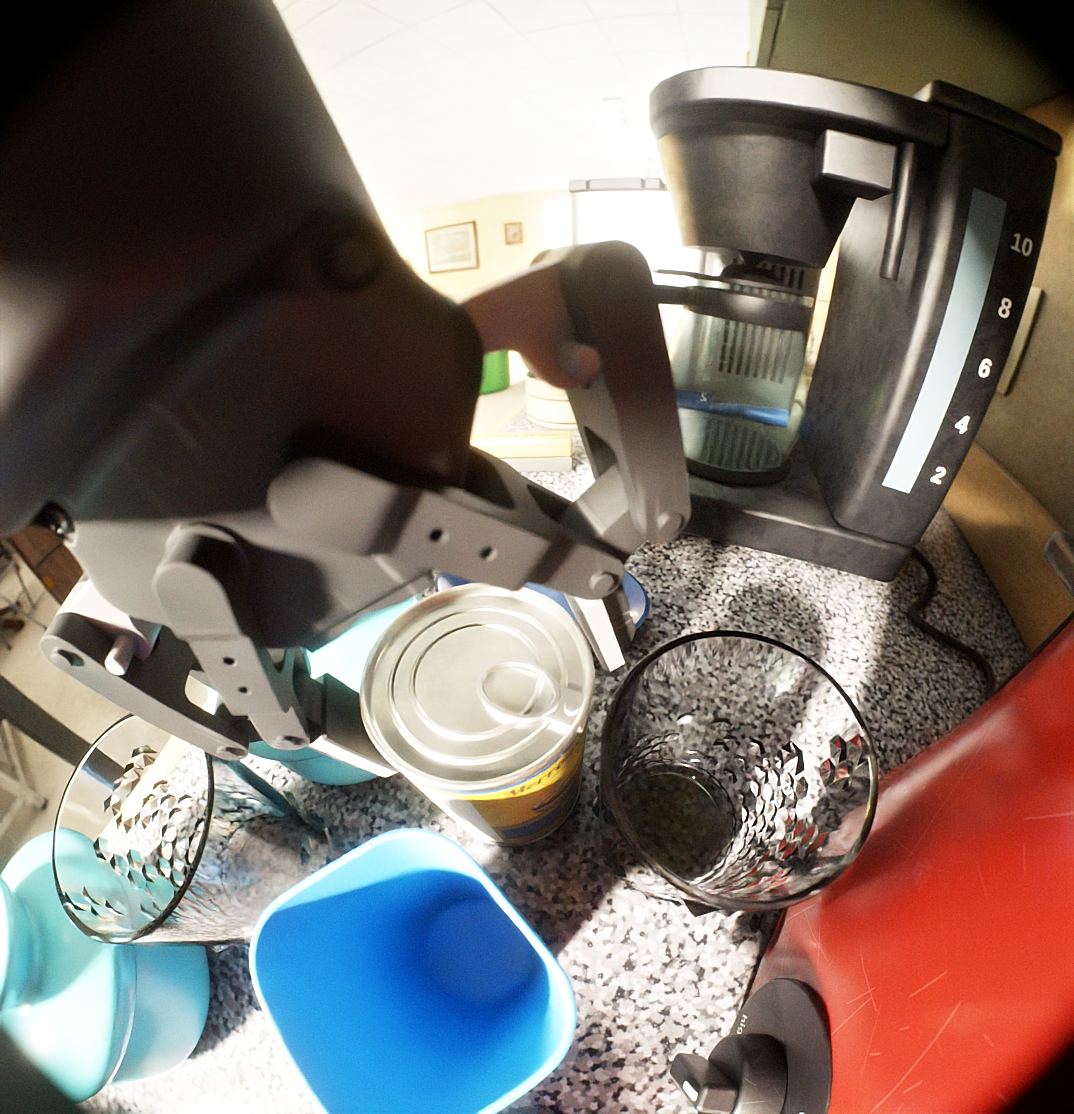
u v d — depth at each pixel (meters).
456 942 0.116
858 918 0.063
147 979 0.054
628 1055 0.080
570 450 0.377
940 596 0.241
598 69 1.030
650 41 0.765
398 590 0.068
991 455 0.265
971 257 0.100
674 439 0.066
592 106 1.457
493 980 0.104
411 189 3.127
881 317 0.173
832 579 0.265
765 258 0.216
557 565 0.075
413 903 0.103
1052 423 0.177
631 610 0.237
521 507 0.069
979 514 0.274
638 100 1.334
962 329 0.125
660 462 0.068
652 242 0.384
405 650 0.117
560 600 0.255
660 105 0.131
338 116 1.187
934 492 0.188
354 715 0.105
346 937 0.077
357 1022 0.056
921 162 0.093
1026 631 0.189
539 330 0.054
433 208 4.332
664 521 0.076
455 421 0.053
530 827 0.128
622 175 3.075
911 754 0.156
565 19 0.659
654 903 0.128
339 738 0.092
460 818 0.116
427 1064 0.053
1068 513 0.163
